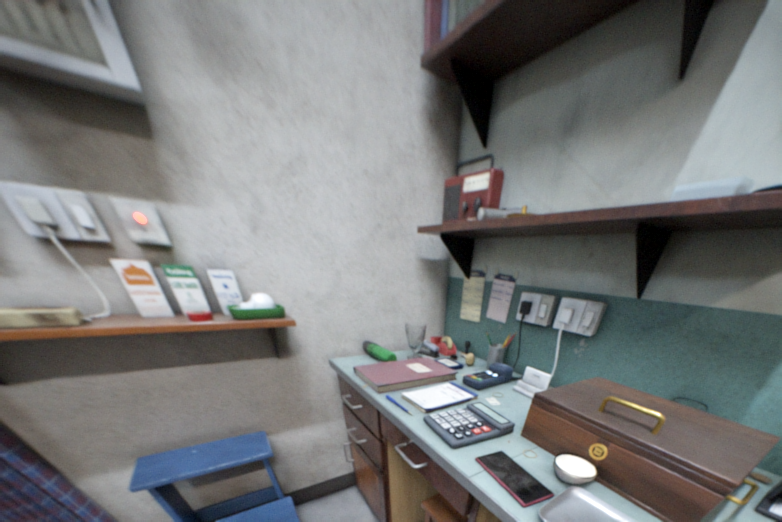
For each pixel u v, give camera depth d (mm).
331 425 1275
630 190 629
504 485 488
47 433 772
